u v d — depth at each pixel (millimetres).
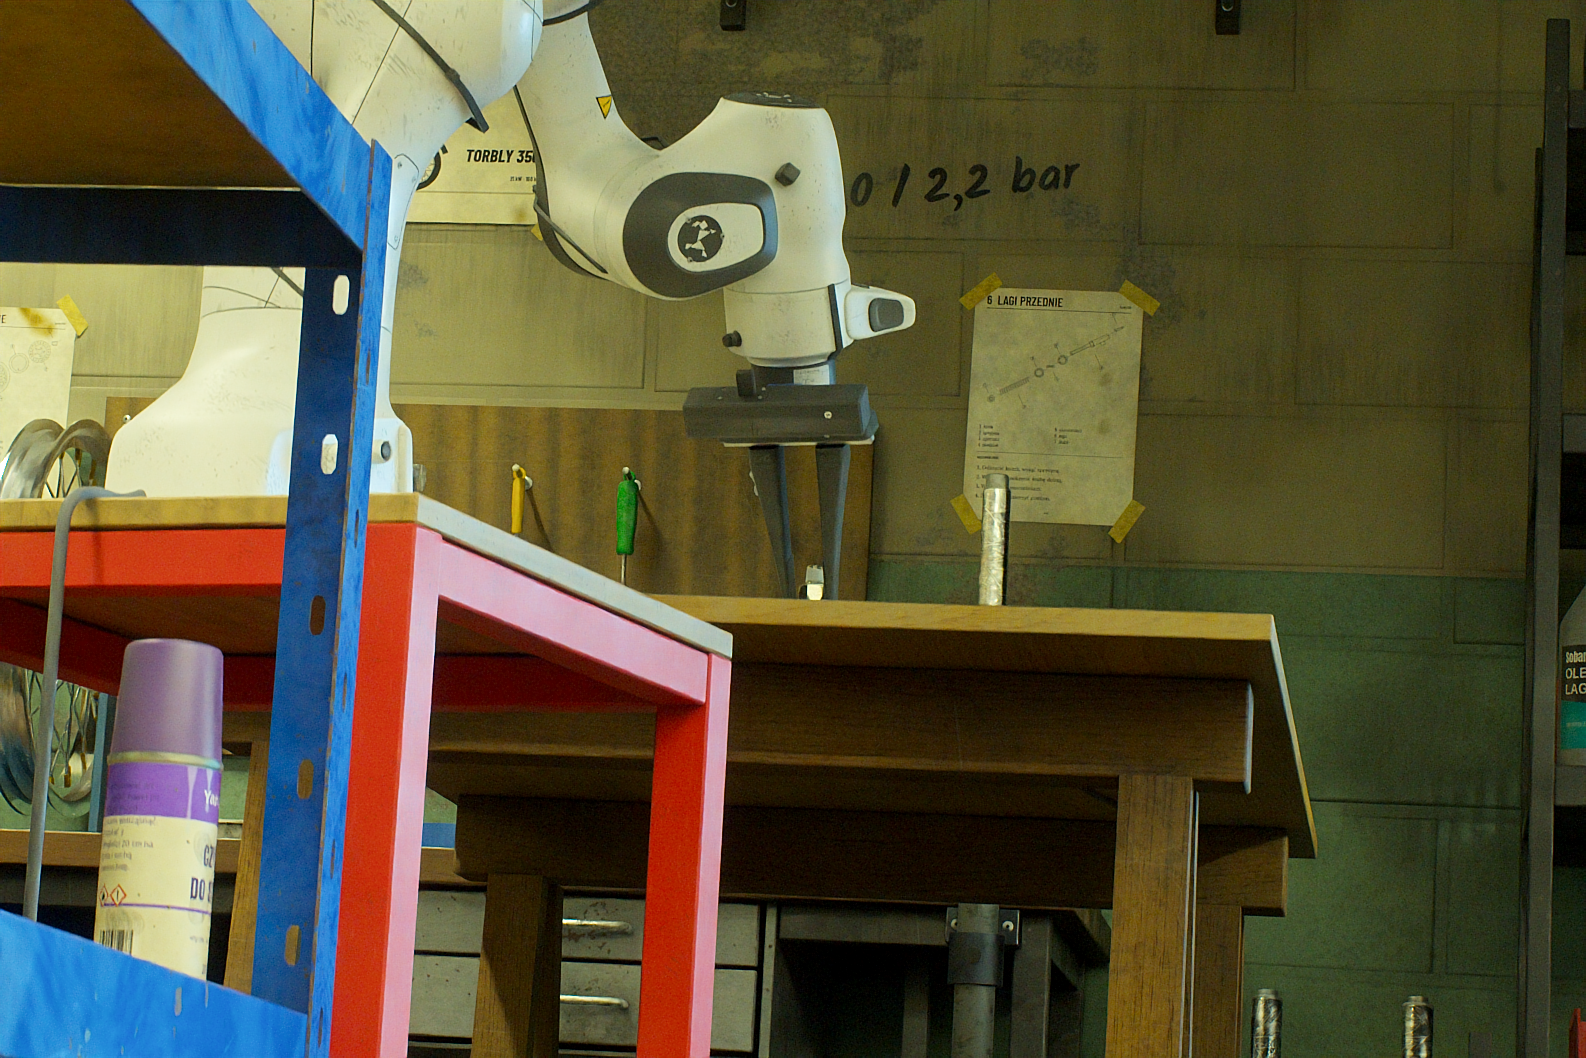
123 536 2410
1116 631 2975
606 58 5975
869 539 5769
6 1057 1627
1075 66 5860
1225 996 3880
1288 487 5704
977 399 5792
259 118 1937
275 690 2128
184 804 2037
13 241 2194
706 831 2697
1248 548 5697
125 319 6019
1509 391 5679
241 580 2377
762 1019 5108
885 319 3213
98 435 5650
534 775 3896
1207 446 5732
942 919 5105
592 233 3153
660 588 5801
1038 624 2985
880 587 5769
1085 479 5748
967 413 5795
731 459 5818
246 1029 1953
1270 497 5705
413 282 5960
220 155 2120
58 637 2379
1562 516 5447
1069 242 5817
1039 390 5780
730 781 3854
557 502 5847
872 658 3133
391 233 2635
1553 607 4921
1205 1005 3880
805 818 4003
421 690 2344
